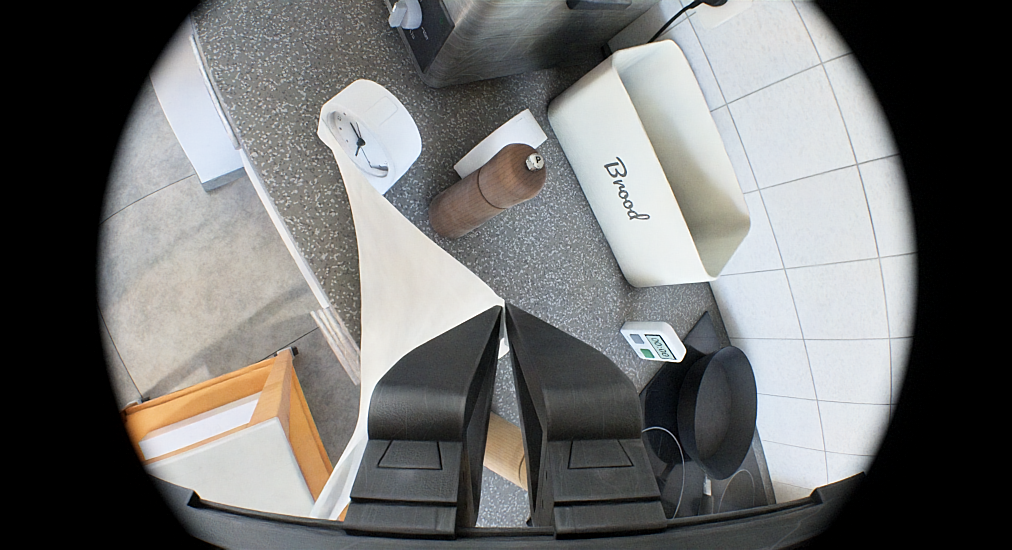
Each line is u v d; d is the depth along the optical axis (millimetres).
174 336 915
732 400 700
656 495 59
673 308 639
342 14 378
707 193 596
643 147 435
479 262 440
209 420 706
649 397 572
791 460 739
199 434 691
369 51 392
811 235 524
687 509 605
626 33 589
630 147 448
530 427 104
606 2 345
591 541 54
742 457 636
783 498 803
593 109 458
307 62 354
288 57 344
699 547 52
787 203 532
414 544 53
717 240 586
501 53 397
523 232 480
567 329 503
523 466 300
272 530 53
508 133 366
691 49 527
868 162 416
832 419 621
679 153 596
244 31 321
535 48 422
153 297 894
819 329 577
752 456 751
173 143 948
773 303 625
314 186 350
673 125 578
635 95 598
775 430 742
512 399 444
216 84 306
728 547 51
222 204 1017
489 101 473
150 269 895
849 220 470
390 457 65
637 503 58
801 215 523
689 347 644
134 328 855
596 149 487
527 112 380
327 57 366
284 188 335
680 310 650
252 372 846
